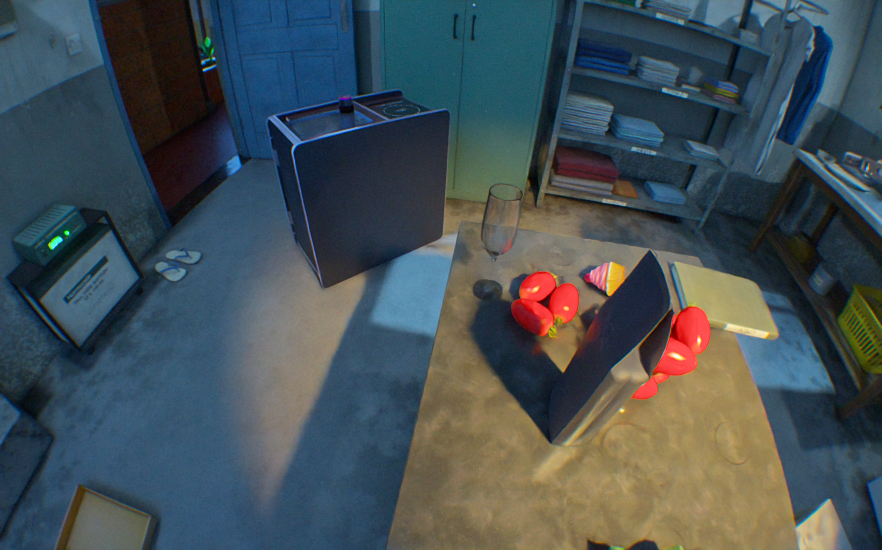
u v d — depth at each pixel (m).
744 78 1.723
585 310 0.637
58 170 1.159
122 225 1.614
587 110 1.874
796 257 1.692
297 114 1.489
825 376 1.215
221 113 3.755
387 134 1.393
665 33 1.721
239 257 1.820
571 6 1.773
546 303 0.649
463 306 0.641
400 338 1.471
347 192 1.438
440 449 0.444
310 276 1.730
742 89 1.772
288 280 1.703
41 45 0.890
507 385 0.521
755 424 0.436
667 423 0.459
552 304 0.597
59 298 1.084
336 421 1.181
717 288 0.654
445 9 1.569
